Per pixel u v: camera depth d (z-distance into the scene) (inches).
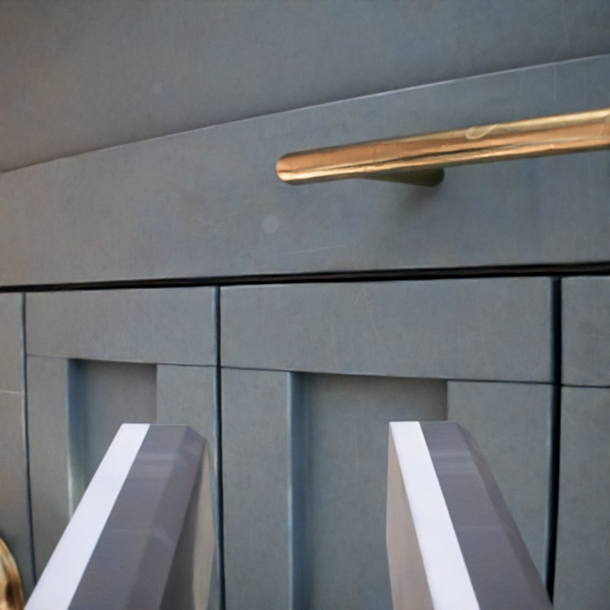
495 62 12.45
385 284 13.29
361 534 13.98
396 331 13.16
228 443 15.44
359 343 13.60
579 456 11.28
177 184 16.32
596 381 11.14
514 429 11.90
